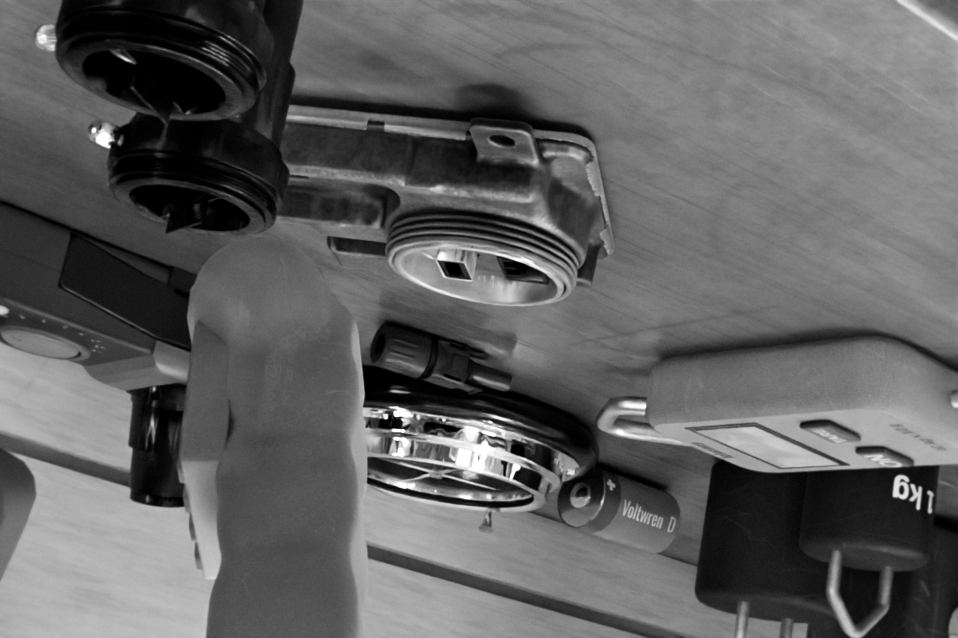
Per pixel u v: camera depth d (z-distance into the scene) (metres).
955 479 0.827
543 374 0.773
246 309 0.235
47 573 0.883
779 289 0.613
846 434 0.663
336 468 0.217
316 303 0.240
